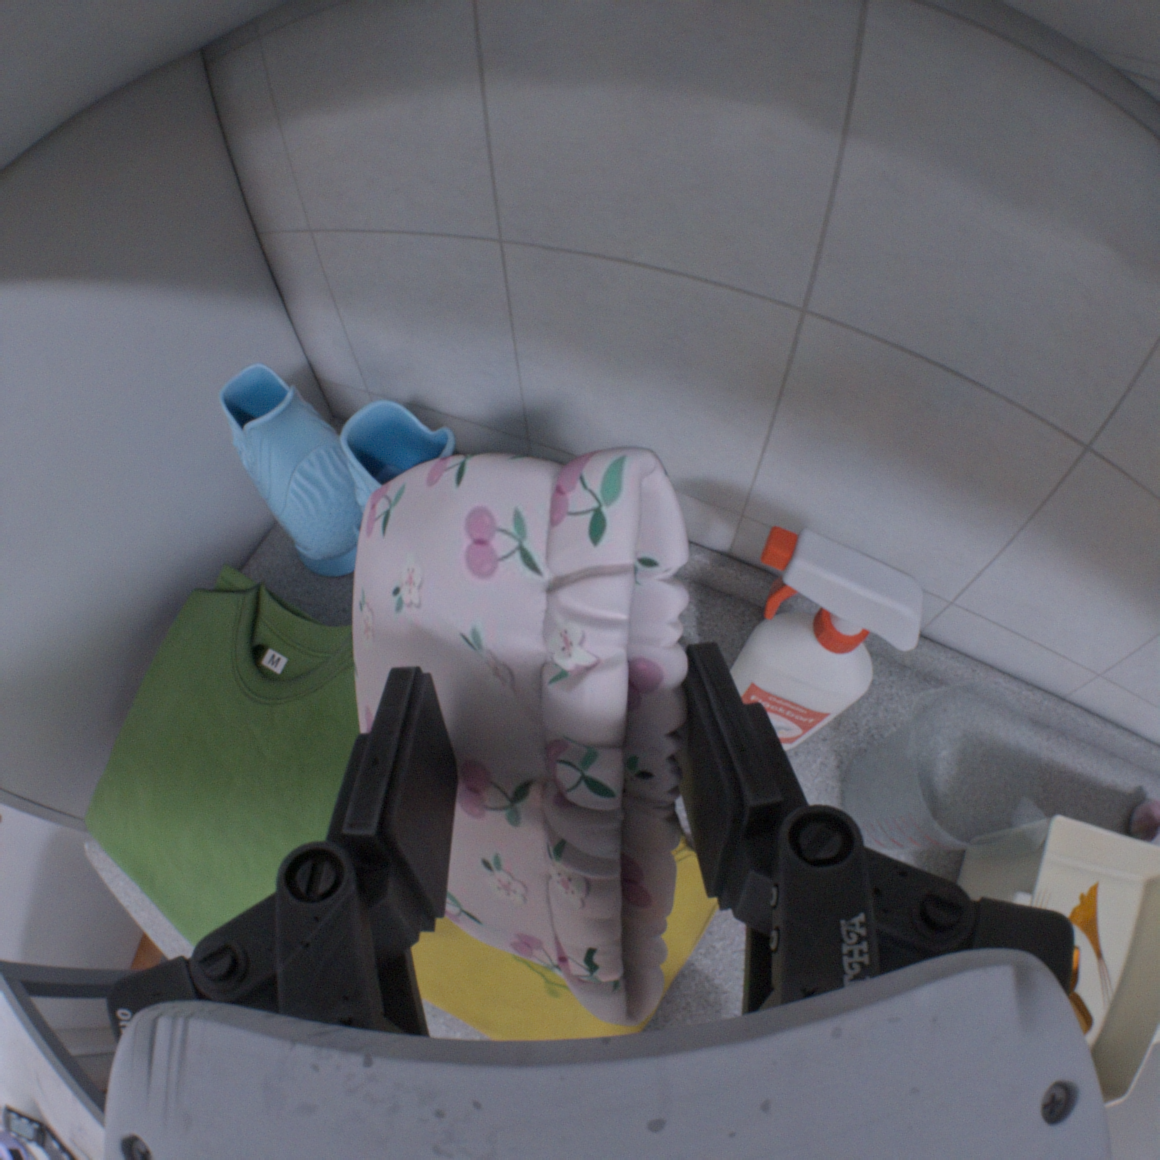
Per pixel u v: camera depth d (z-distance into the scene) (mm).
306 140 284
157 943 329
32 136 101
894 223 205
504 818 105
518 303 364
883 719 453
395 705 88
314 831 350
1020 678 423
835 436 337
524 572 102
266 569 549
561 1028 316
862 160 186
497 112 237
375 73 225
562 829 90
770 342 304
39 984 304
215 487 480
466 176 284
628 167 245
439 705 103
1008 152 138
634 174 248
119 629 403
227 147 301
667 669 92
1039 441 249
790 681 325
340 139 279
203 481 462
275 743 383
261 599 456
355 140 278
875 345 269
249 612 448
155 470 399
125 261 274
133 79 162
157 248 297
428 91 233
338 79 232
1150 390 172
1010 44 89
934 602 411
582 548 86
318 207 343
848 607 257
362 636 140
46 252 196
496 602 105
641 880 98
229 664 418
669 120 212
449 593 110
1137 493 221
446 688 112
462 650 113
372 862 68
